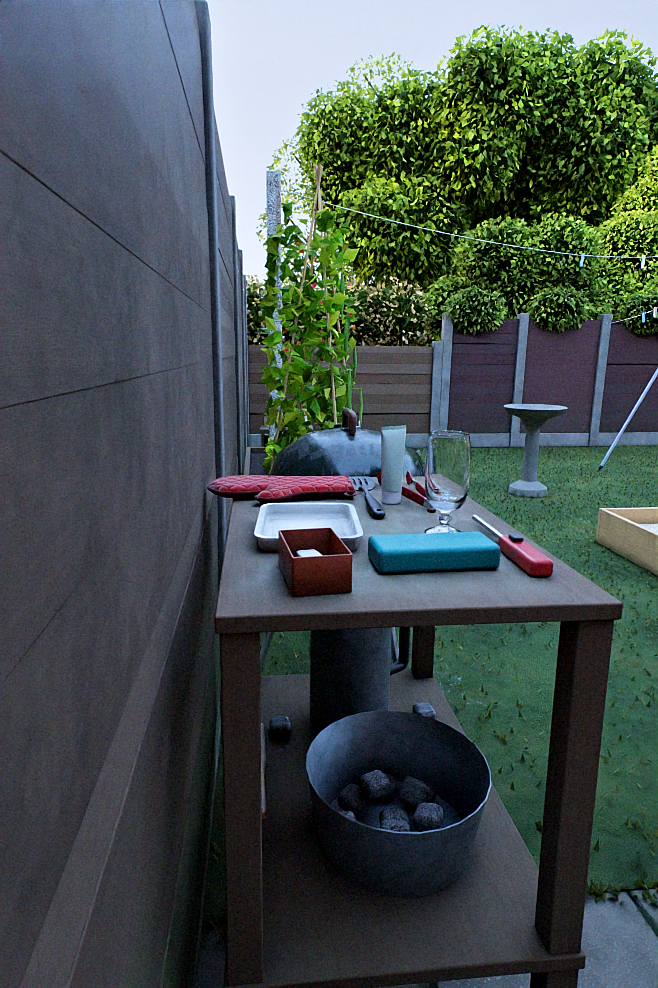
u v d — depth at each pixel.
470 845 0.956
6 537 0.272
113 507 0.471
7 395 0.275
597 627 0.747
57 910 0.341
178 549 0.849
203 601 1.220
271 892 0.933
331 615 0.700
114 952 0.463
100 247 0.445
